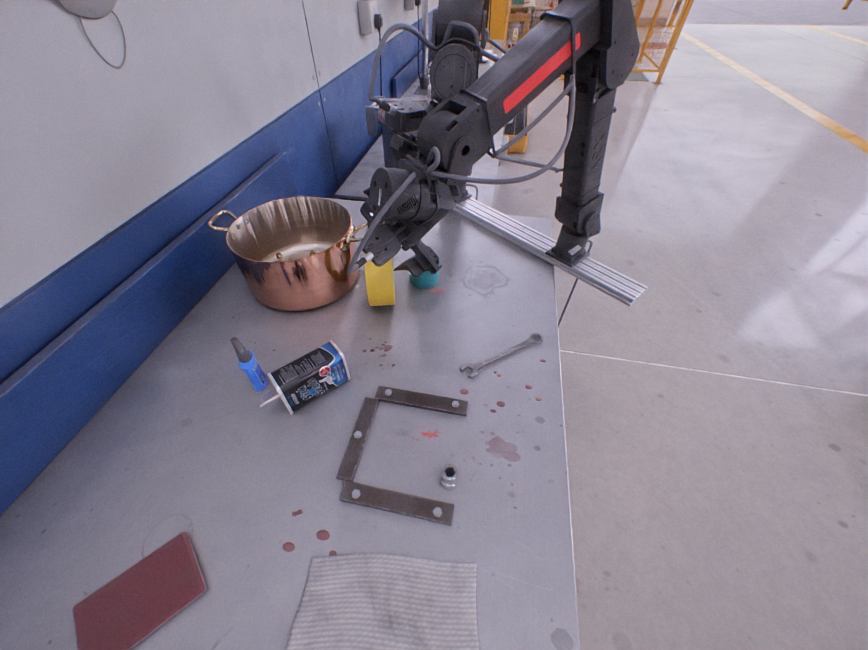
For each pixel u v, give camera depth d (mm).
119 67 544
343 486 478
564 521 445
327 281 672
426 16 1743
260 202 875
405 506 453
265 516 454
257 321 691
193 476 490
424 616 383
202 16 675
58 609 393
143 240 625
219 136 758
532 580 404
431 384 586
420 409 555
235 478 487
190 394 580
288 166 970
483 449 510
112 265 579
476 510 455
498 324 676
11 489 465
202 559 423
